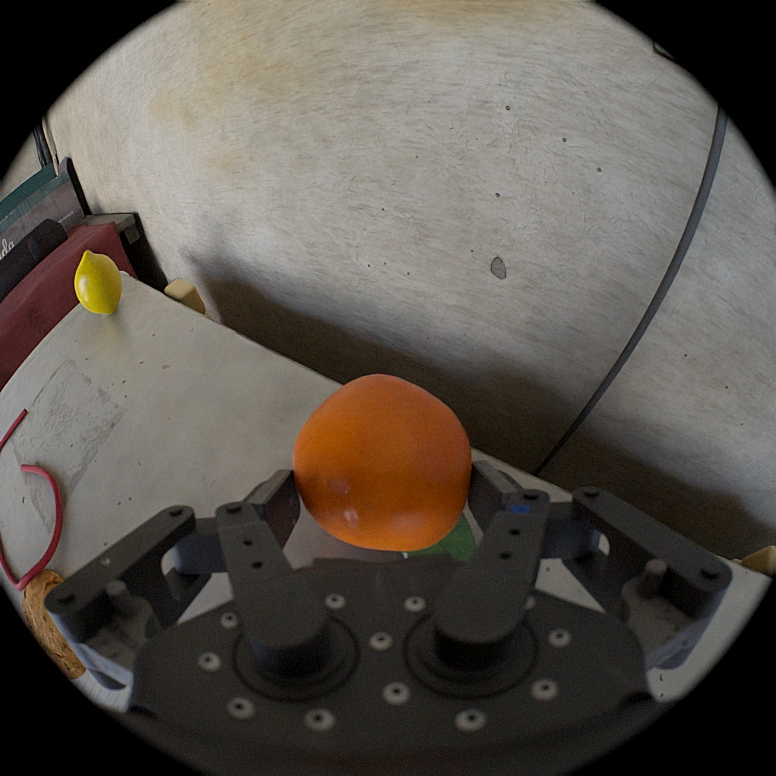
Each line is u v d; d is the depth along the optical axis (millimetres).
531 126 129
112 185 435
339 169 217
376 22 108
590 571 67
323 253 298
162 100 216
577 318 204
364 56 133
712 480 200
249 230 329
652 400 204
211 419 190
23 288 349
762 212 64
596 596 59
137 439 179
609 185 128
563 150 129
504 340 259
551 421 293
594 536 72
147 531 62
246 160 249
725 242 97
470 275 232
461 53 110
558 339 226
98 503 146
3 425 181
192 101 208
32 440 172
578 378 239
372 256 270
